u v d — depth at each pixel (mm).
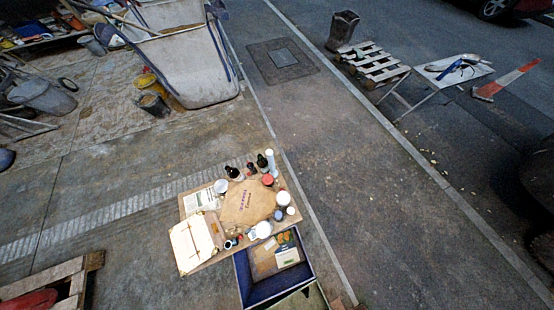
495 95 1881
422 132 1602
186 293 980
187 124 1659
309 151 1493
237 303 958
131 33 1213
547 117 1708
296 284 779
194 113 1729
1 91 1411
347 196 1283
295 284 783
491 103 1812
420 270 1038
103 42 908
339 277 1022
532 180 939
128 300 959
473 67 1339
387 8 3155
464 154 1474
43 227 1161
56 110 1644
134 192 1300
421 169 1400
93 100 1847
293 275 898
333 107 1776
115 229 1160
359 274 1030
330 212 1223
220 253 575
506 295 965
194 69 1344
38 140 1561
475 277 1014
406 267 1047
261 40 2513
